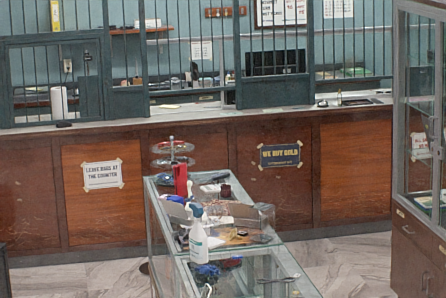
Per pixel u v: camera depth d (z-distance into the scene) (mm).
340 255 6392
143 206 6401
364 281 5925
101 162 6268
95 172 6277
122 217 6394
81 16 7940
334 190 6630
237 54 6395
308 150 6517
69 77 8054
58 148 6181
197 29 8154
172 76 8201
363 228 6780
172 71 8208
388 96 6750
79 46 8003
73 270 6312
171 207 4323
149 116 6392
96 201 6331
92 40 6193
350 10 8360
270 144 6455
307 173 6560
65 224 6322
